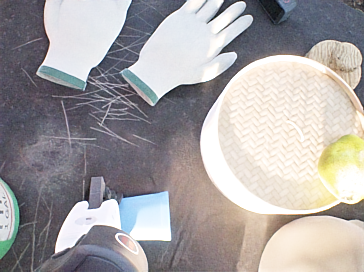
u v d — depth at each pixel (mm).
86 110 536
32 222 493
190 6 571
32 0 567
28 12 561
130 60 562
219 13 598
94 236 263
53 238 491
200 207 523
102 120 536
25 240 487
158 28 563
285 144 450
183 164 534
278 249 490
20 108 526
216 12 585
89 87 545
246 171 441
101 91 546
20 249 483
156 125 543
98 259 243
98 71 552
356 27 624
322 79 483
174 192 523
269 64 480
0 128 516
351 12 630
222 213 524
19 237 486
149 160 530
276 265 477
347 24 623
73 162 517
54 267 255
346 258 434
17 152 512
